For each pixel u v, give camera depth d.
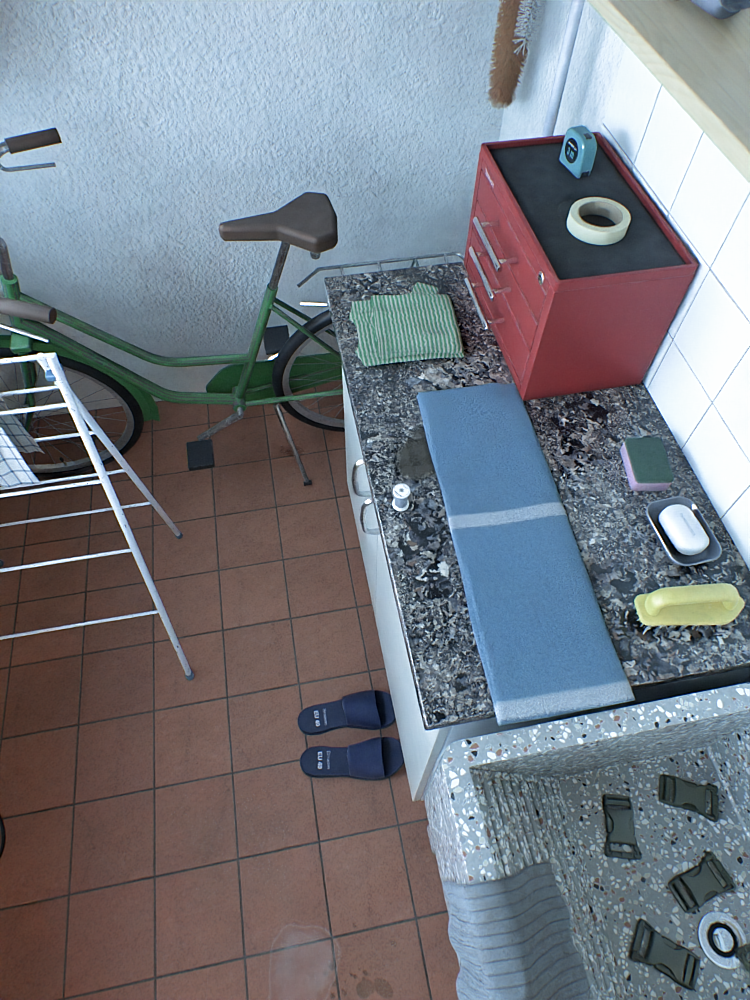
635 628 0.988
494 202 1.214
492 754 0.891
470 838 0.834
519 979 0.750
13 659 1.859
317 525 2.112
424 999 1.443
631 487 1.124
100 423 2.338
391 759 1.696
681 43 0.751
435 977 1.464
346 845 1.607
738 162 0.639
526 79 1.584
